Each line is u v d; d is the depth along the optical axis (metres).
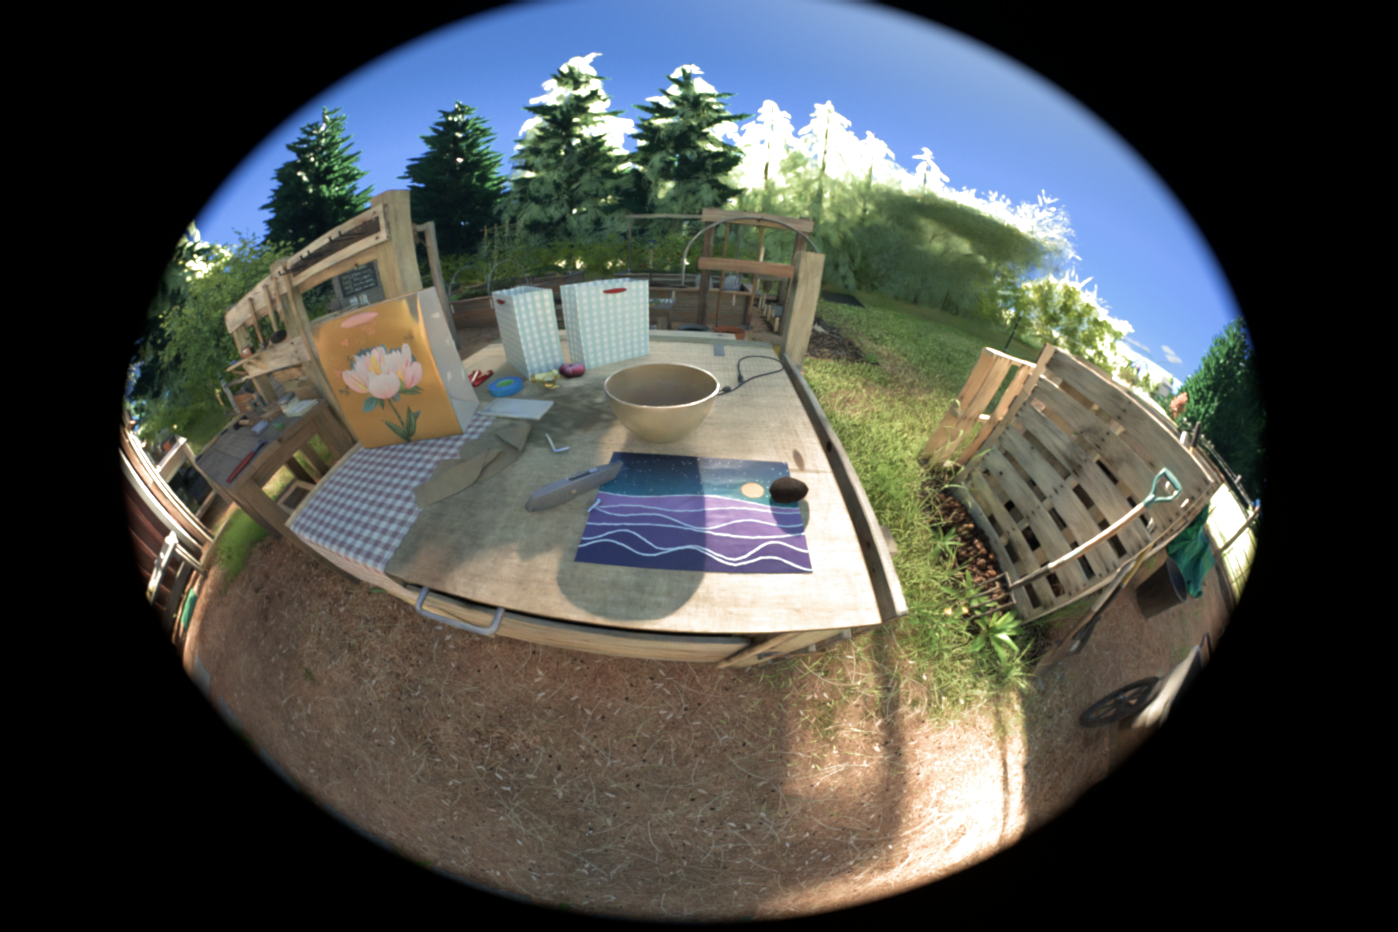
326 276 0.552
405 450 0.499
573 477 0.432
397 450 0.497
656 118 6.827
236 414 1.354
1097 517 0.657
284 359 0.681
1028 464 1.057
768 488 0.479
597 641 0.643
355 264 0.558
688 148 7.470
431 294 0.412
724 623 0.305
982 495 1.356
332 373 0.366
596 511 0.425
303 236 3.432
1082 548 0.602
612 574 0.348
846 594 0.333
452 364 0.532
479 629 0.273
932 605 1.042
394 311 0.355
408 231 0.515
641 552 0.376
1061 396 0.852
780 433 0.603
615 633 0.566
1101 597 0.521
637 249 8.388
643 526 0.409
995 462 1.285
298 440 0.690
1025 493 1.057
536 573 0.338
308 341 0.633
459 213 7.525
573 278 6.131
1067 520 0.782
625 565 0.359
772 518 0.431
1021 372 1.241
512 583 0.322
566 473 0.483
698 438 0.576
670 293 3.975
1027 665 0.700
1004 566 1.089
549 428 0.580
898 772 0.462
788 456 0.546
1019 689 0.604
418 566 0.314
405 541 0.341
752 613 0.315
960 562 1.240
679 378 0.588
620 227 9.479
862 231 8.359
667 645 0.603
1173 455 0.288
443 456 0.494
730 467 0.514
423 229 2.028
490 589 0.310
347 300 2.784
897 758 0.523
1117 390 0.544
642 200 9.146
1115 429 0.577
